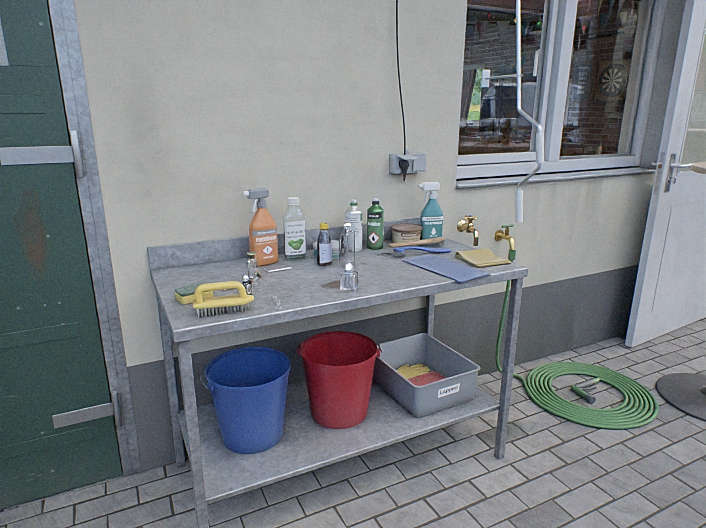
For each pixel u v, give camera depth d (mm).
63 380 1716
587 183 2611
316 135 1889
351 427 1806
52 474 1783
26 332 1624
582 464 1976
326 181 1956
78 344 1706
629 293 3027
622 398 2427
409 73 1992
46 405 1713
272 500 1793
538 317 2718
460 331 2488
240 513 1734
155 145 1652
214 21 1633
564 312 2804
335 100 1886
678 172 2701
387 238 2139
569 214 2613
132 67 1564
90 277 1668
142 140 1631
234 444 1659
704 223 3001
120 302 1734
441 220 2096
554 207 2550
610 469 1947
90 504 1776
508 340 1856
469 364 1989
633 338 2910
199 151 1718
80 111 1531
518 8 1942
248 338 1986
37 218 1556
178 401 1925
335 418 1778
